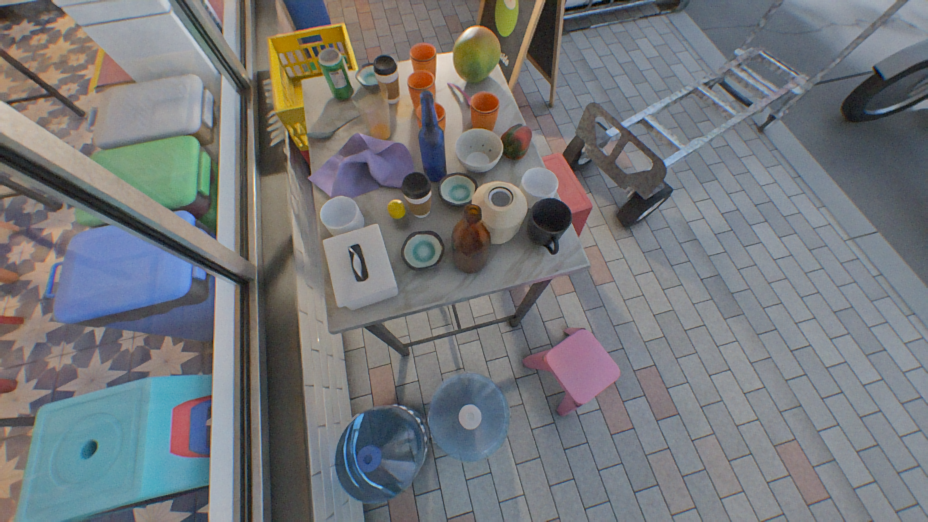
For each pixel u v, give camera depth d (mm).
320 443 955
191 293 969
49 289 941
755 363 1342
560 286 1479
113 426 751
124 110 1183
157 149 1110
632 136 1225
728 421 1259
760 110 1555
